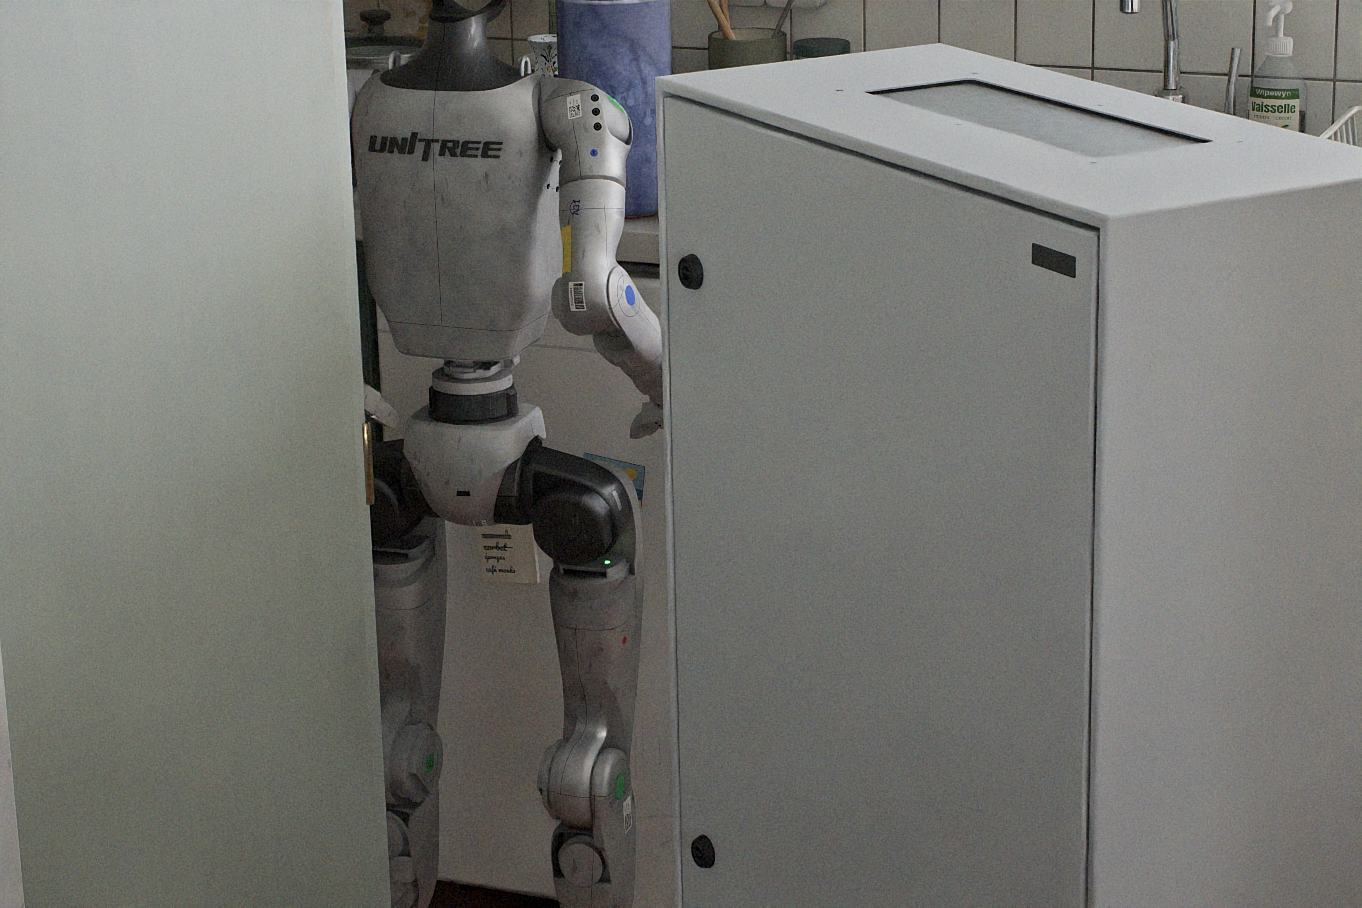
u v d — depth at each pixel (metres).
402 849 3.454
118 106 1.861
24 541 1.814
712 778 2.512
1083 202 1.949
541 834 3.787
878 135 2.166
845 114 2.242
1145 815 2.049
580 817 3.349
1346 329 2.028
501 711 3.760
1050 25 3.863
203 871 2.040
